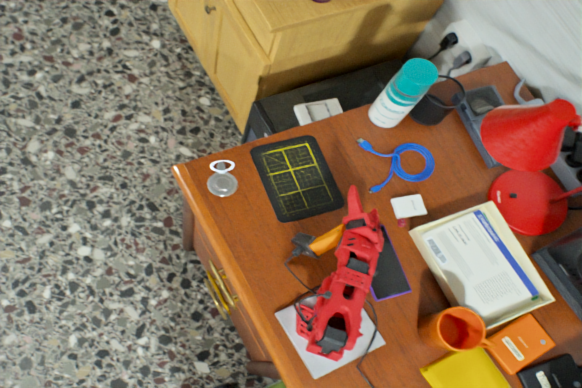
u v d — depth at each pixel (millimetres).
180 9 1933
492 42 1421
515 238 1128
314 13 1282
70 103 1903
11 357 1608
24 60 1931
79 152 1849
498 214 1144
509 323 1100
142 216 1810
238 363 1702
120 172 1848
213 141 1939
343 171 1156
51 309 1670
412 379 1033
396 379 1029
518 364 1060
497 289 1110
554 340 1103
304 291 1058
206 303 1748
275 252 1075
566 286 1113
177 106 1963
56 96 1904
